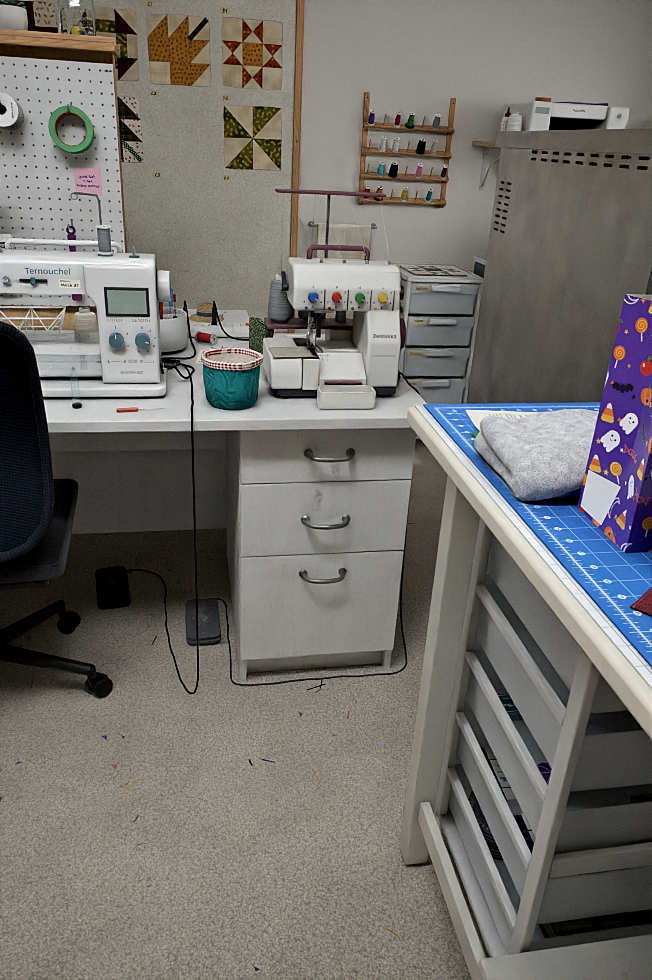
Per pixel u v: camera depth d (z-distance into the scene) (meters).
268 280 3.356
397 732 1.773
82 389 1.585
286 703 1.845
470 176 3.338
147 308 1.562
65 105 1.875
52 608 1.992
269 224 3.254
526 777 1.114
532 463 0.817
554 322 1.931
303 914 1.346
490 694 1.196
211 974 1.243
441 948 1.302
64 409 1.537
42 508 1.455
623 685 0.567
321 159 3.202
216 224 3.217
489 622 1.238
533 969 1.076
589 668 0.886
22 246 1.996
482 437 0.922
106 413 1.528
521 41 3.139
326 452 1.656
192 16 2.879
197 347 2.035
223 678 1.918
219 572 2.381
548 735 1.040
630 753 0.985
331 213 3.304
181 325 1.941
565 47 3.178
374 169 3.256
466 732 1.307
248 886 1.391
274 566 1.760
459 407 1.112
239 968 1.254
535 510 0.806
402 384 1.816
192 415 1.521
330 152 3.197
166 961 1.258
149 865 1.420
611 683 0.583
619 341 0.731
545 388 1.988
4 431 1.396
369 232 3.310
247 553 1.732
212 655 2.000
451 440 0.994
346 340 1.823
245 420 1.537
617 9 3.150
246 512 1.686
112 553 2.455
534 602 1.071
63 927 1.303
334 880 1.411
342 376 1.667
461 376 3.367
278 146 3.126
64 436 2.187
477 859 1.327
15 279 1.510
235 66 2.975
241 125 3.068
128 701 1.824
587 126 3.147
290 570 1.772
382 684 1.927
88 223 1.999
